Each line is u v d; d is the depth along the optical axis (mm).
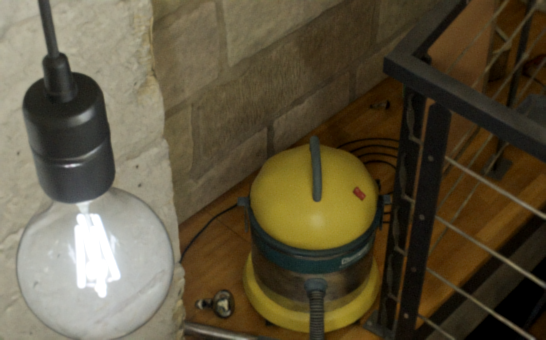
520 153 3008
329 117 3145
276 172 2305
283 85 2849
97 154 488
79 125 468
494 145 3036
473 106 1678
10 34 1196
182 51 2428
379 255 2706
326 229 2222
